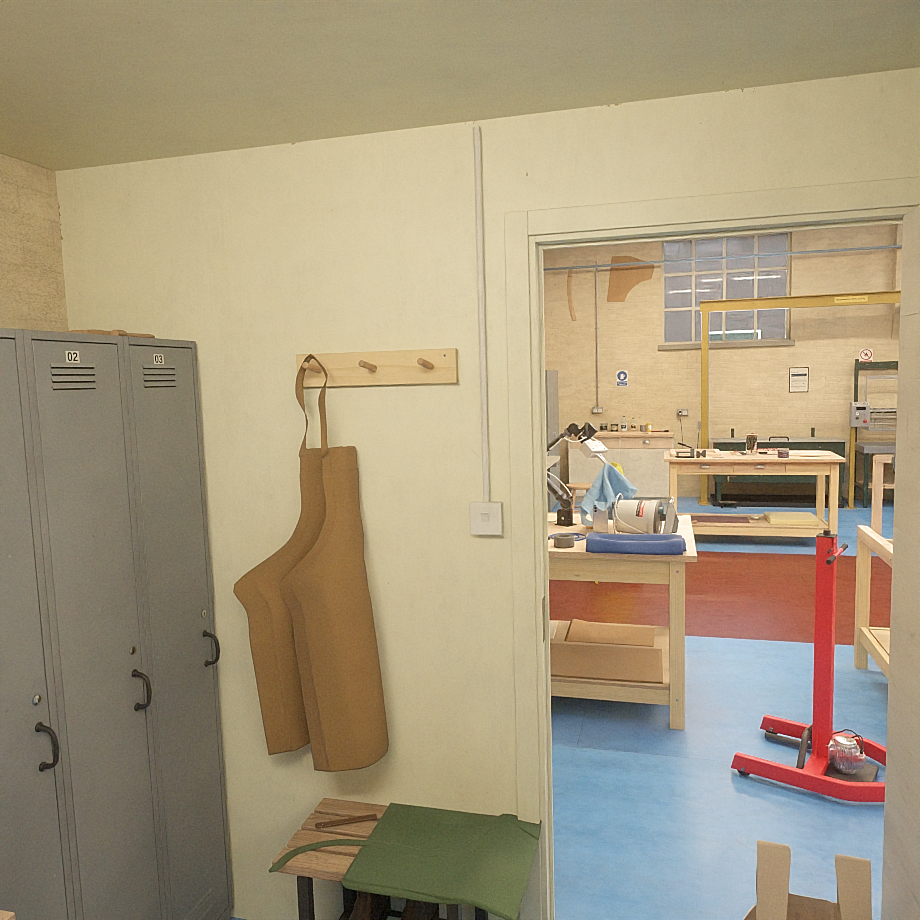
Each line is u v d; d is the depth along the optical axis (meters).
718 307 9.330
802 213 1.712
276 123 1.872
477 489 1.998
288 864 1.906
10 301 2.074
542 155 1.861
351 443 2.077
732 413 9.830
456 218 1.933
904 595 1.667
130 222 2.180
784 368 9.608
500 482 1.980
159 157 2.120
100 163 2.161
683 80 1.671
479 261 1.909
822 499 7.453
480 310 1.922
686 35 1.449
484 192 1.907
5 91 1.624
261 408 2.137
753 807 2.868
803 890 2.403
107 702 1.805
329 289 2.044
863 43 1.507
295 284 2.068
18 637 1.557
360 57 1.505
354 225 2.006
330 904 2.260
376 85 1.650
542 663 2.001
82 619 1.728
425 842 1.976
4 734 1.524
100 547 1.783
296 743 2.147
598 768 3.185
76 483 1.710
